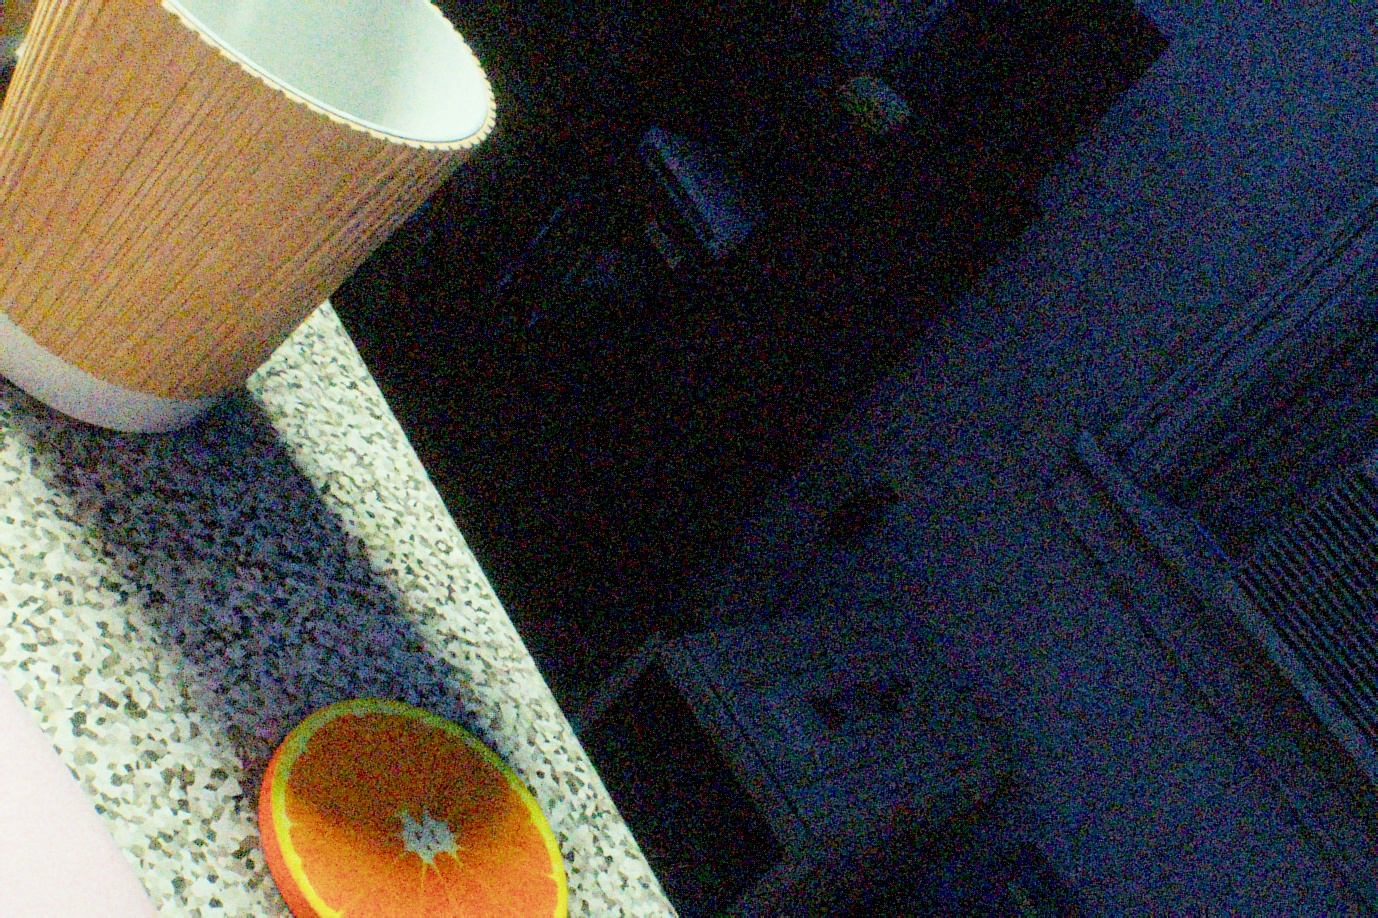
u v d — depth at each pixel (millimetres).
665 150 1795
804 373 1916
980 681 2029
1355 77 1786
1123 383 1934
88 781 324
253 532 407
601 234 1805
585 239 1901
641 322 1948
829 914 1782
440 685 411
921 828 2020
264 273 369
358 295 2083
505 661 434
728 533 2157
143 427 404
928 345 2101
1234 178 1864
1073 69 1725
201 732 351
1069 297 1983
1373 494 1643
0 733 256
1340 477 1840
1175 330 1897
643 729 1949
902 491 2108
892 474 2119
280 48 425
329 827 347
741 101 1967
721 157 1889
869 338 1933
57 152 354
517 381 1817
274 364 462
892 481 2119
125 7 333
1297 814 1765
